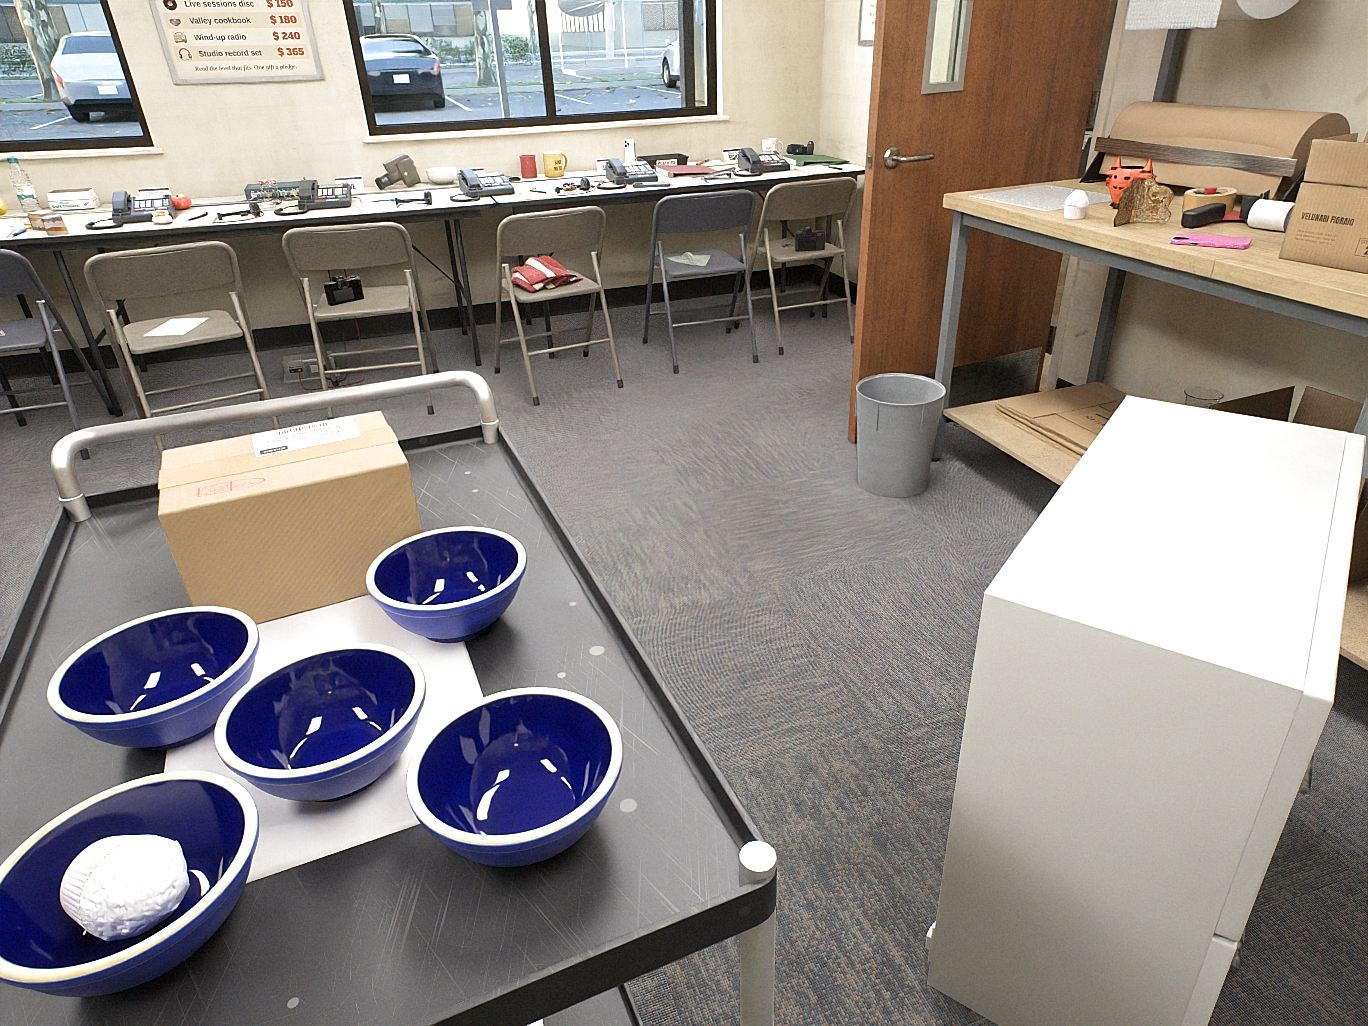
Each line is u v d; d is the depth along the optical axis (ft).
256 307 14.408
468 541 2.988
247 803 1.943
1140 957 3.861
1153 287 9.887
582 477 10.208
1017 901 4.139
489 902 1.963
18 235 11.059
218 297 14.167
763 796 5.910
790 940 4.992
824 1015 4.621
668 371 13.272
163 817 2.028
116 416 12.277
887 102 8.978
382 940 1.893
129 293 10.253
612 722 2.125
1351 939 4.947
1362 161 5.644
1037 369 11.609
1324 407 7.423
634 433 11.275
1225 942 3.590
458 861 2.062
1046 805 3.817
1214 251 6.476
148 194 12.769
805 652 7.240
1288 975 4.772
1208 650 3.209
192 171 13.327
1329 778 5.944
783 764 6.158
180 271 10.336
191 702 2.264
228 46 12.803
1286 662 3.142
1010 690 3.683
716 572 8.341
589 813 1.900
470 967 1.831
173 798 2.027
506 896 1.975
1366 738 6.255
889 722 6.494
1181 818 3.471
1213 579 3.602
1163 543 3.853
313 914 1.955
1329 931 4.989
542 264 12.419
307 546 2.876
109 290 10.137
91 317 13.730
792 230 16.912
